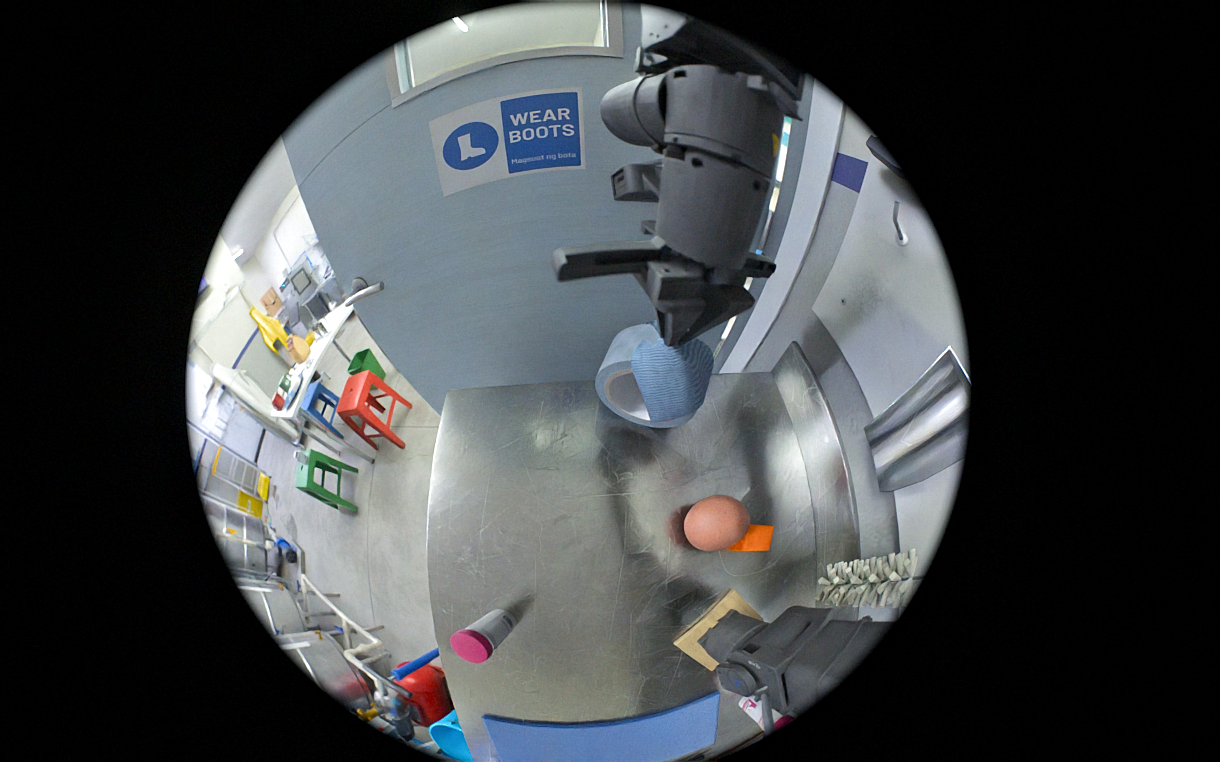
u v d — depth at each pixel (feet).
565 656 0.389
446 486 0.763
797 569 0.420
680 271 0.330
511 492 0.760
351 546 2.292
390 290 1.018
